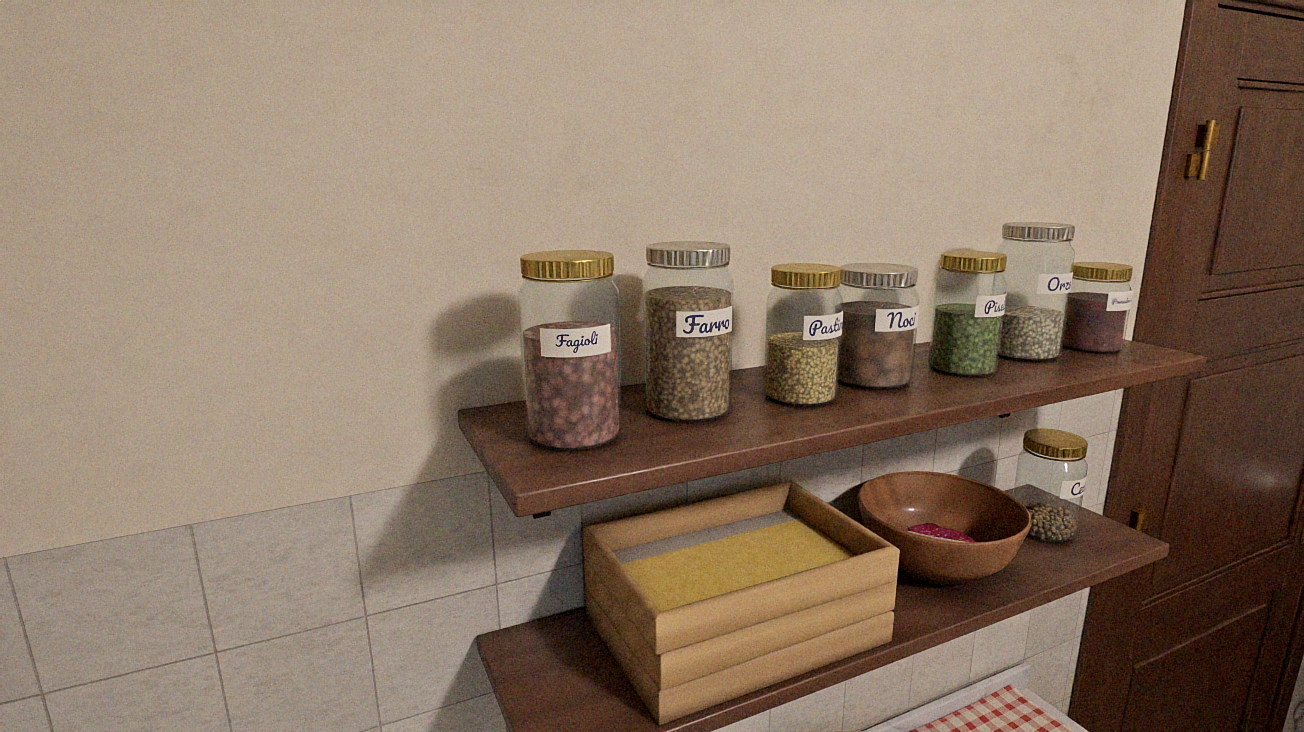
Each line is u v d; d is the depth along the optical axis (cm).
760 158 90.5
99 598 70.2
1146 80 118.1
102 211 63.4
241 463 73.0
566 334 65.3
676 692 73.8
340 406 75.8
